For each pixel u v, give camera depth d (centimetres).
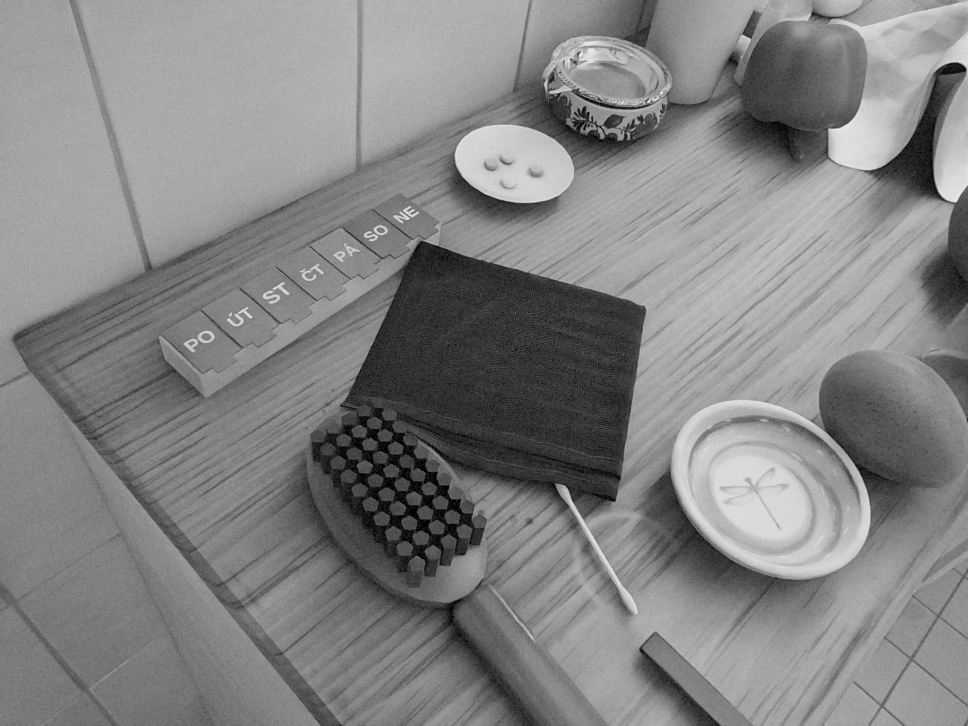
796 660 36.0
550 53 61.3
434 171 53.5
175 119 40.6
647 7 67.5
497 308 46.0
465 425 40.9
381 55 48.3
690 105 62.0
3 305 40.3
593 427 41.7
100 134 38.2
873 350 41.3
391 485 36.1
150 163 41.2
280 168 48.2
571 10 59.8
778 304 49.8
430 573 34.5
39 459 49.1
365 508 34.4
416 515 35.0
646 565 37.9
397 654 33.9
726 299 49.5
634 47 59.1
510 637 33.5
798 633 36.8
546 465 40.0
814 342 48.2
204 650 59.9
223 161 44.6
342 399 41.5
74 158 38.0
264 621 34.1
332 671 33.2
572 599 36.4
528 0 55.3
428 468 36.0
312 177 50.7
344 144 50.9
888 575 39.2
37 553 54.8
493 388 42.5
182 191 43.9
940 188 58.4
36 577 56.4
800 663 35.9
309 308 42.3
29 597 57.3
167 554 46.0
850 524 38.4
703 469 40.4
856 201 57.2
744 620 36.8
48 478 50.8
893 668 126.1
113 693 76.5
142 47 36.9
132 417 39.3
